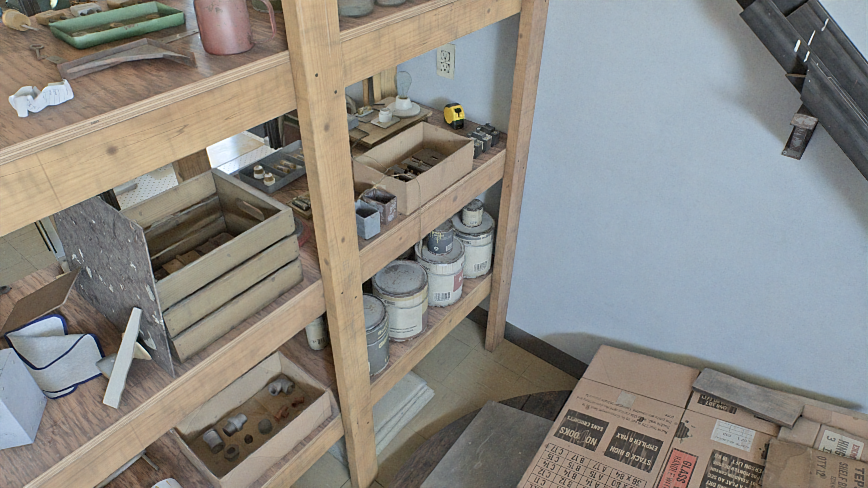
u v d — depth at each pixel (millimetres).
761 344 1661
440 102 1985
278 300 1219
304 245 1370
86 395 1020
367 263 1403
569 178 1800
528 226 2009
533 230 2004
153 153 836
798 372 1630
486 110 1875
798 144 1300
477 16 1359
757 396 1601
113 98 794
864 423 1483
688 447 1558
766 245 1509
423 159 1649
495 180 1797
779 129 1353
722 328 1717
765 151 1397
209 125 892
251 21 1075
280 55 947
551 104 1710
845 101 1124
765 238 1501
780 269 1517
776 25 1162
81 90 815
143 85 831
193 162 1499
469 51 1803
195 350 1089
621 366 1854
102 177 789
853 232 1361
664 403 1693
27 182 716
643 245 1749
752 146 1410
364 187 1526
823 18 1122
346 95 2199
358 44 1081
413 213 1483
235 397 1575
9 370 907
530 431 1919
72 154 745
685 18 1364
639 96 1528
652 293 1815
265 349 1221
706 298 1701
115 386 1003
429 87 1983
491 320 2227
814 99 1147
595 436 1665
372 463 1815
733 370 1765
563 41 1588
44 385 1033
